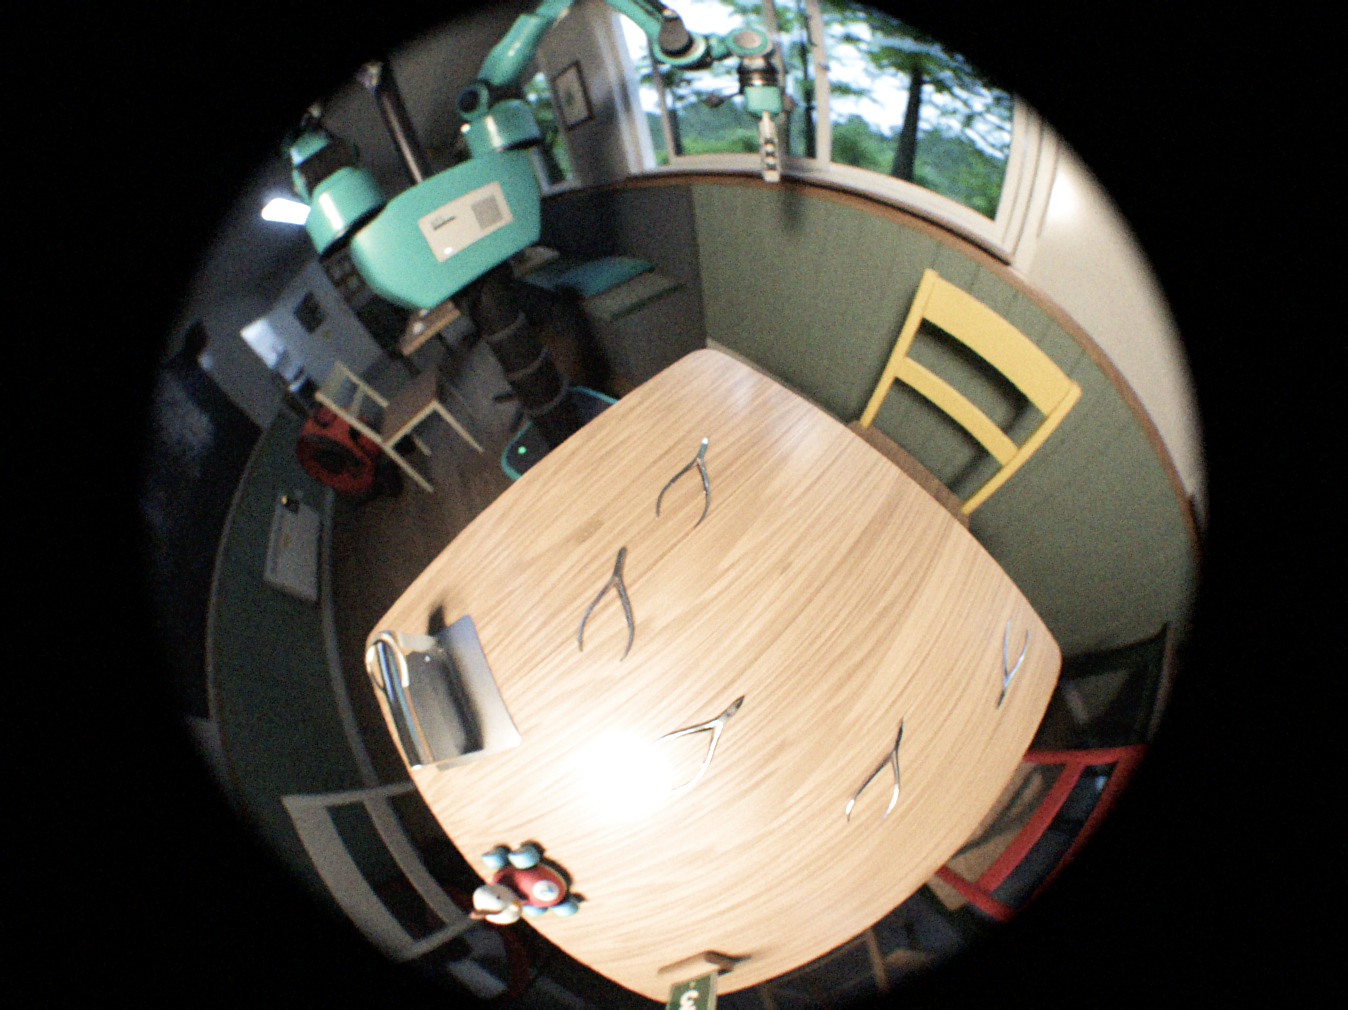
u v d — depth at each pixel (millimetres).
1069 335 188
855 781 158
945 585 219
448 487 1381
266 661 420
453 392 1395
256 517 692
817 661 217
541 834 160
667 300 1133
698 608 254
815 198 515
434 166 1415
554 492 329
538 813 173
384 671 170
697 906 109
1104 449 199
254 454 747
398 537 1294
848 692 199
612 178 923
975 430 414
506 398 1629
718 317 1268
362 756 669
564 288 1176
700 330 1380
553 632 259
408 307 410
